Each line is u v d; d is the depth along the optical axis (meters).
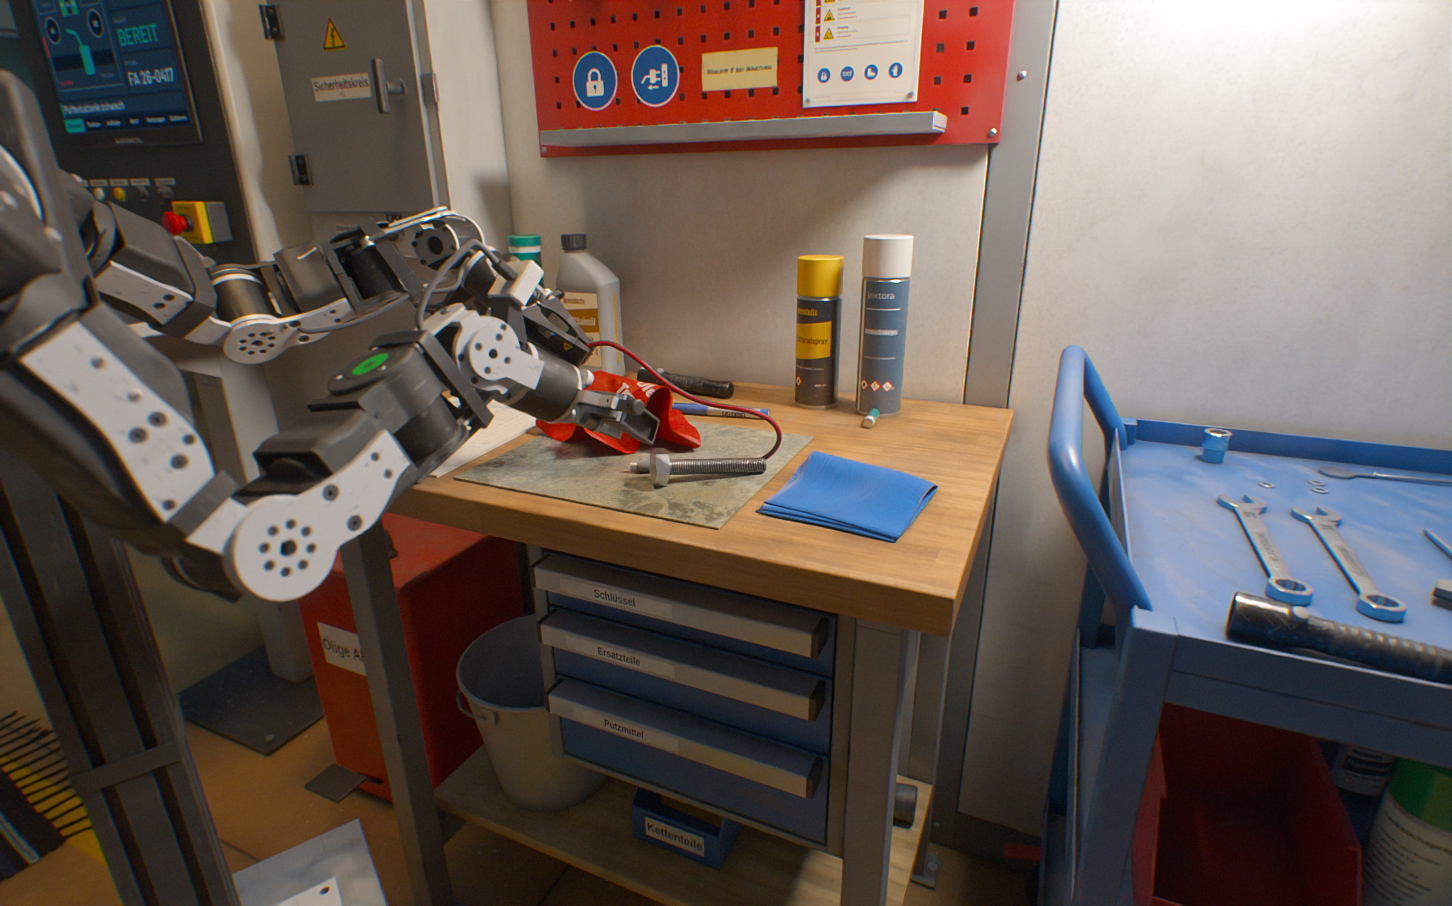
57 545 0.477
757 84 1.079
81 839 1.437
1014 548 1.154
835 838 0.829
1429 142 0.814
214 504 0.393
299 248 0.759
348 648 1.376
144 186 1.452
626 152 1.200
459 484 0.841
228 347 0.722
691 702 0.855
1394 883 0.626
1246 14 0.843
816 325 1.052
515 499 0.799
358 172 1.259
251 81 1.318
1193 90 0.885
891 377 1.033
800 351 1.079
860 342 1.040
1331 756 0.892
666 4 1.098
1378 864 0.637
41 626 0.491
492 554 1.454
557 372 0.626
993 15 0.932
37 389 0.336
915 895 1.301
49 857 1.400
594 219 1.282
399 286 0.785
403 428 0.513
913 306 1.102
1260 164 0.881
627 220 1.256
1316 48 0.828
